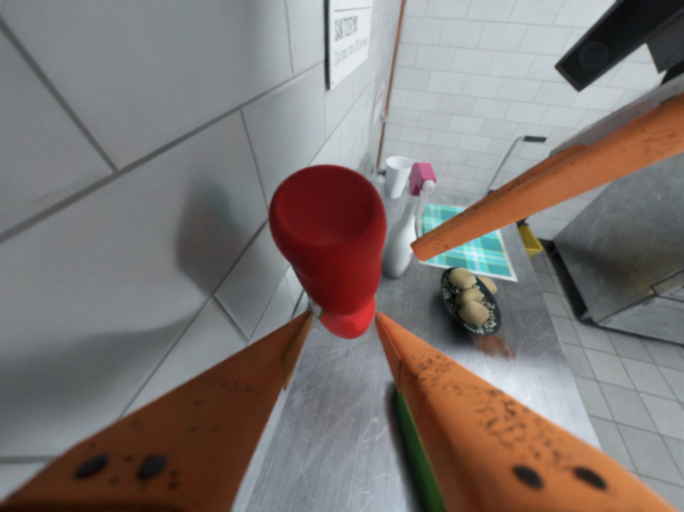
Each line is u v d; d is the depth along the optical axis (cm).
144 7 9.5
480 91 130.8
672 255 108.9
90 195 9.1
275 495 30.8
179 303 14.7
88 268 9.6
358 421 36.5
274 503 30.3
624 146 9.1
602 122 13.9
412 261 59.3
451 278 49.5
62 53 7.6
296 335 12.2
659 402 122.0
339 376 40.7
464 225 12.5
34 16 6.9
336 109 38.0
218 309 18.7
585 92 120.7
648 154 8.9
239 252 19.9
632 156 9.1
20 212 7.5
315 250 8.6
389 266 53.1
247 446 5.9
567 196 10.3
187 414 6.0
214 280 17.5
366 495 31.1
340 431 35.6
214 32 12.9
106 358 11.0
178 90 11.6
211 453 5.0
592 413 117.4
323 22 26.2
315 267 8.8
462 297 47.9
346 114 45.0
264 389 7.5
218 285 18.1
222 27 13.4
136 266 11.5
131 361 12.3
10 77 6.7
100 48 8.5
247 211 19.7
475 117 140.3
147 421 5.7
